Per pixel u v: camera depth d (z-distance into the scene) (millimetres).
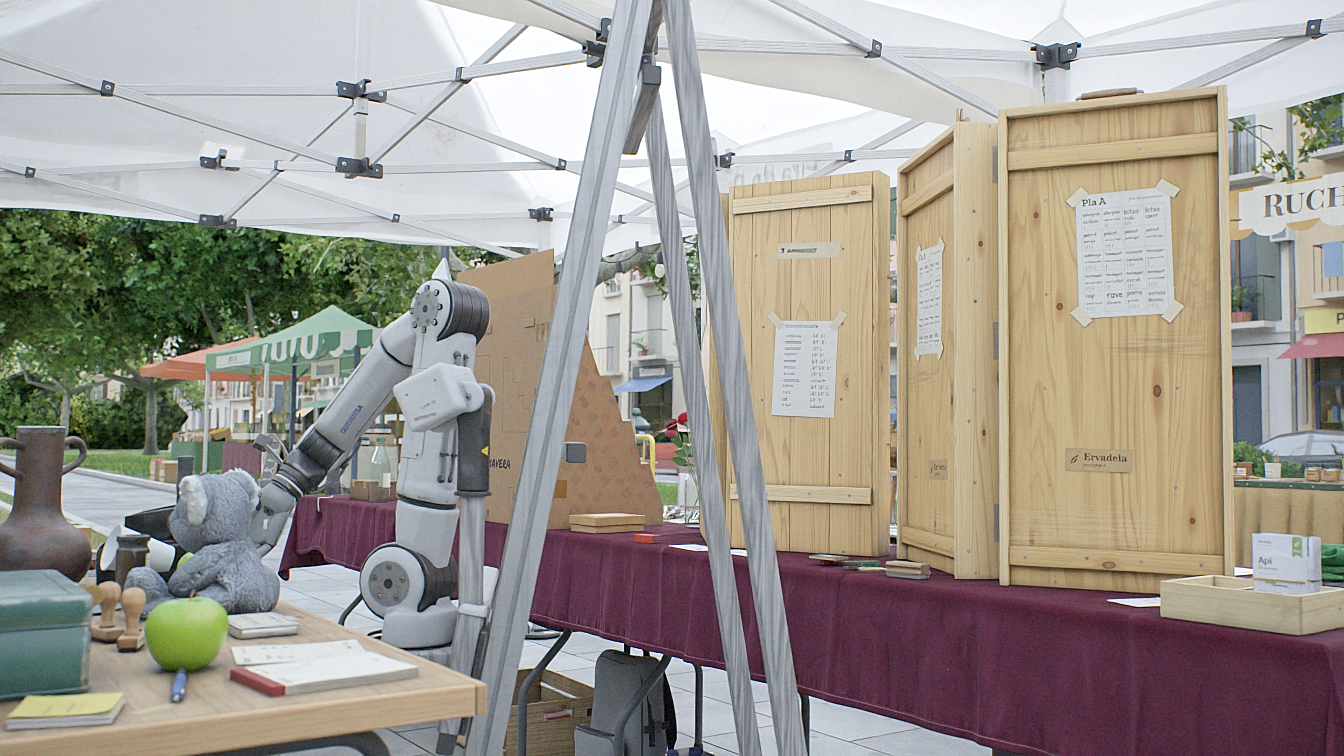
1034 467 1977
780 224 2584
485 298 1865
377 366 1907
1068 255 1971
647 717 3096
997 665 1808
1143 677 1618
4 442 1695
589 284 1602
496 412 3329
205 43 4300
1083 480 1941
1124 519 1910
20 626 1043
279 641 1355
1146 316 1912
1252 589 1596
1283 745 1456
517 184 5658
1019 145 2017
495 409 3335
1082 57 3307
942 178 2182
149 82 4418
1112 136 1951
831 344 2506
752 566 1616
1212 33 2986
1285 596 1495
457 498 1831
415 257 23207
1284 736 1455
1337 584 2016
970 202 2091
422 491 1789
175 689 1051
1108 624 1666
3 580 1179
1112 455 1923
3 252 29530
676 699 4386
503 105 4953
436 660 1759
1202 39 3008
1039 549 1954
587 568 2847
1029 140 2010
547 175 5491
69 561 1716
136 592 1291
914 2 3079
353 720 1058
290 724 1025
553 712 3640
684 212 4520
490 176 5506
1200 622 1588
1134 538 1901
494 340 3359
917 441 2342
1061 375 1966
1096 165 1960
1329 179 5074
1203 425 1866
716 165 4637
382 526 3917
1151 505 1893
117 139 4702
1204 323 1873
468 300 1829
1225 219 1852
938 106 3160
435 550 1800
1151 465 1896
